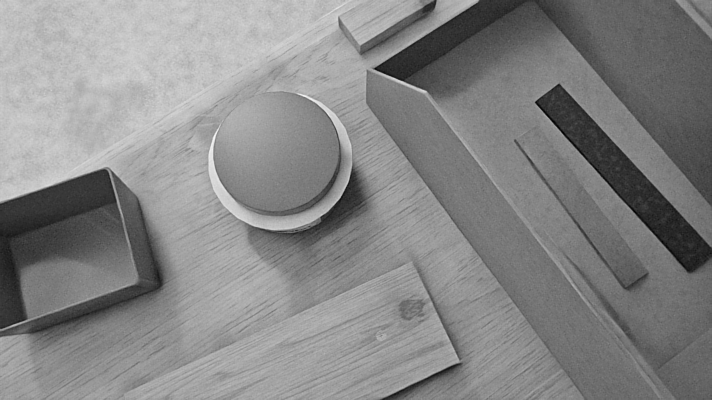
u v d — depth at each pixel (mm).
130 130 795
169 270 528
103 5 842
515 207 387
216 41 827
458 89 565
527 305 485
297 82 572
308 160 470
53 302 519
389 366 489
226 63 819
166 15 838
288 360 491
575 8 539
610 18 506
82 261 528
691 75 463
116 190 475
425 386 502
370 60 577
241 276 526
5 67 819
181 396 484
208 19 836
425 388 502
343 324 498
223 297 522
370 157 553
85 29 833
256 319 517
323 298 521
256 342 495
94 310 514
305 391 485
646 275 520
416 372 488
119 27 834
